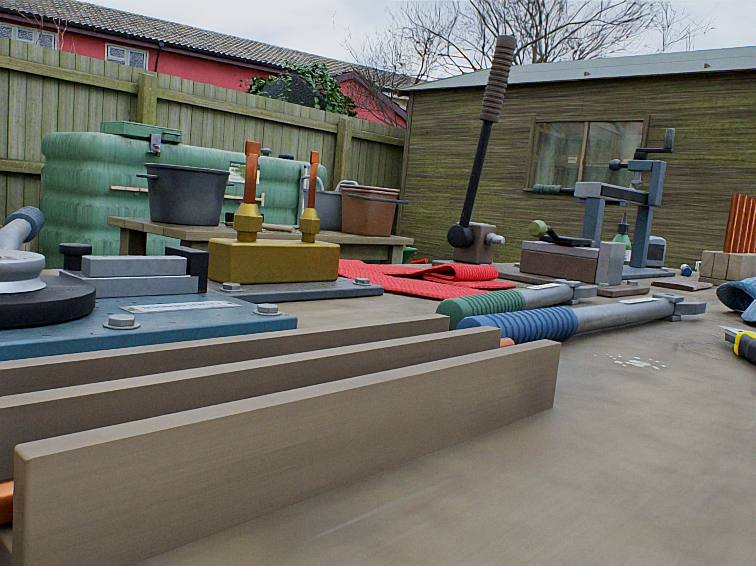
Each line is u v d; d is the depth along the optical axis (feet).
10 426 0.480
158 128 12.286
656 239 4.343
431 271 2.337
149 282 1.342
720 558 0.546
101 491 0.433
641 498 0.652
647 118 15.231
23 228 1.577
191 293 1.421
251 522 0.533
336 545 0.511
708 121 14.361
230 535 0.510
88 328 1.014
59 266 12.266
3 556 0.430
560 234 16.872
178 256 1.410
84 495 0.425
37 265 1.070
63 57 13.892
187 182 7.123
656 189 3.657
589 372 1.177
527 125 17.442
